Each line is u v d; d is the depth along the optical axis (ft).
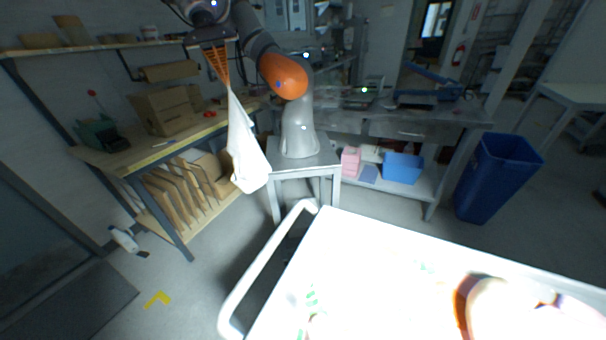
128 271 4.836
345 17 15.820
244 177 2.226
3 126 3.452
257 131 9.328
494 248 4.522
